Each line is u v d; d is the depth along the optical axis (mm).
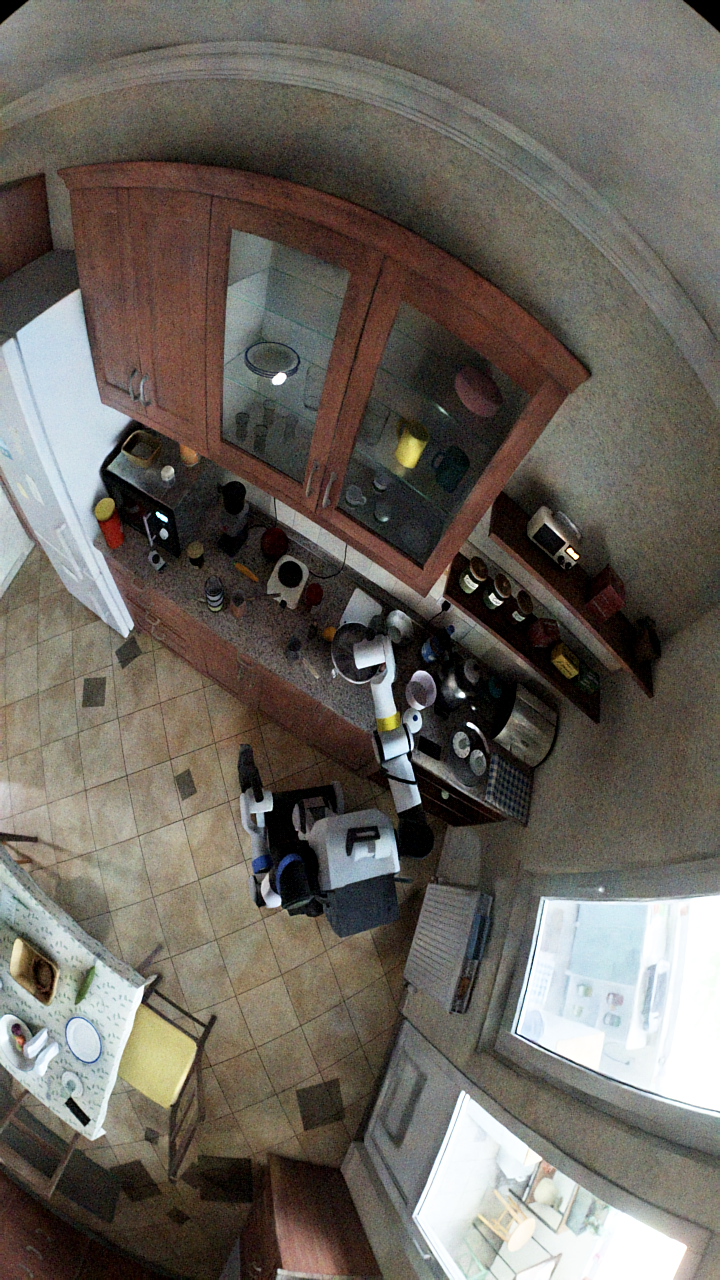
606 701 1440
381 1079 1730
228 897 1885
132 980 1044
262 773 2205
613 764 1264
